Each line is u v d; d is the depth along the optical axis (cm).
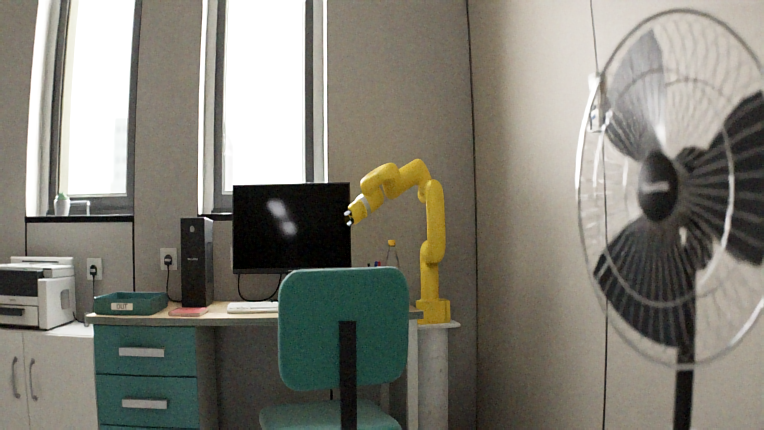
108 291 249.0
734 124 61.0
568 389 184.0
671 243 71.7
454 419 274.3
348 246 248.0
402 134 276.7
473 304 278.7
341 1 274.9
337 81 272.6
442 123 280.5
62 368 196.0
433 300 235.6
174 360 192.4
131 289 251.1
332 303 164.6
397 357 172.5
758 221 55.7
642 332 75.9
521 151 225.9
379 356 170.5
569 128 185.0
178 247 256.1
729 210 57.6
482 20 265.8
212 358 242.0
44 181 262.8
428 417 230.0
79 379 197.1
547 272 203.1
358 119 273.5
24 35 245.8
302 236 246.6
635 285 76.9
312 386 164.2
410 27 280.2
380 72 276.4
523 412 221.3
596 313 167.3
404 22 279.8
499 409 247.6
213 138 280.0
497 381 251.1
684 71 121.6
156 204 255.2
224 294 258.8
